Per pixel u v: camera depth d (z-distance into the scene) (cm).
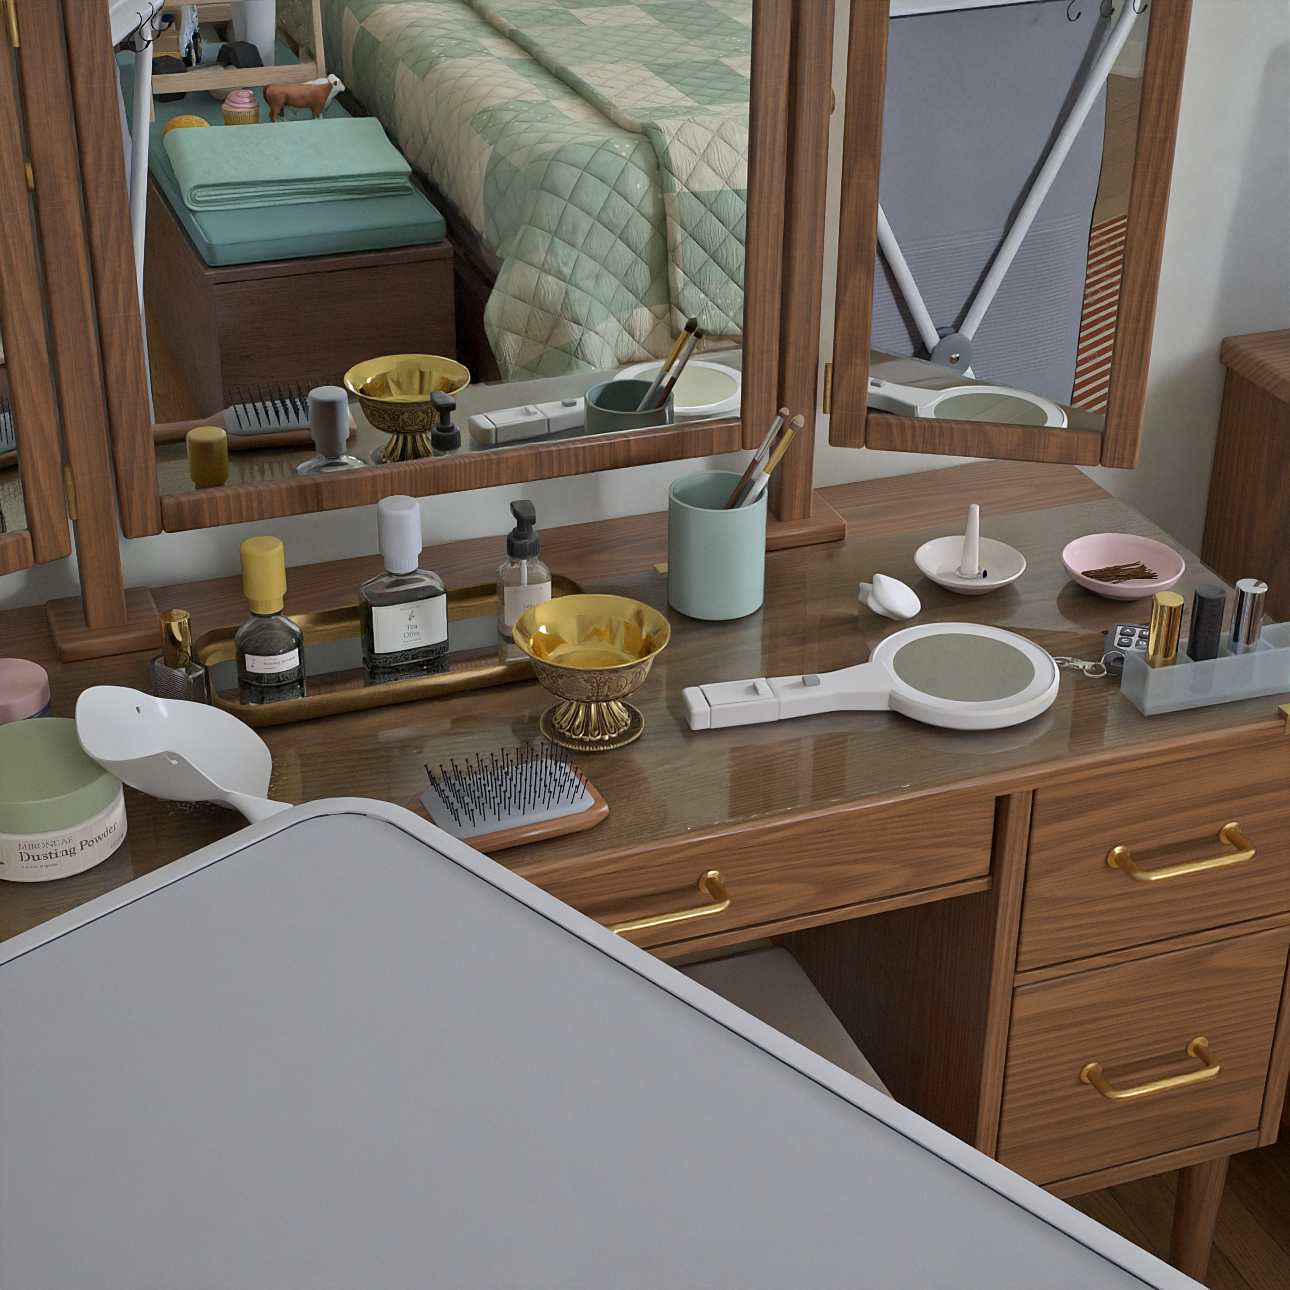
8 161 145.9
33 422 154.1
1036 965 161.7
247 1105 84.0
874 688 156.3
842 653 165.2
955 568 175.3
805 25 162.0
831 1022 173.8
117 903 94.9
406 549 157.4
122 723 142.7
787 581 175.2
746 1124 83.3
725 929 151.9
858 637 167.3
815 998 176.4
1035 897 158.6
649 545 180.5
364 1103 84.2
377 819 100.9
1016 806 154.2
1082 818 156.8
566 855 142.1
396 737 154.5
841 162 177.9
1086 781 155.3
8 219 147.4
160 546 172.8
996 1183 80.4
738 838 145.3
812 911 153.9
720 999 89.5
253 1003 89.3
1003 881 156.9
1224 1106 175.6
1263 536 198.0
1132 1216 220.1
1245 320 198.2
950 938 166.3
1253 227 194.1
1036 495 189.2
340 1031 87.8
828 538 180.7
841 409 175.8
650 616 154.2
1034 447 174.5
